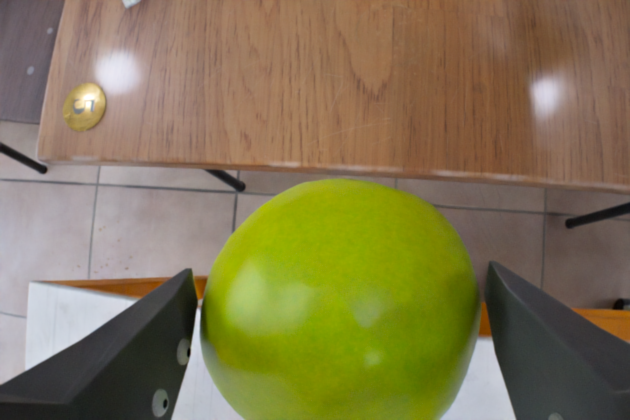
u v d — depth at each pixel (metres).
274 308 0.104
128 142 0.404
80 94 0.411
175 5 0.413
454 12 0.395
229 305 0.109
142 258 1.163
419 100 0.390
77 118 0.409
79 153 0.407
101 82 0.411
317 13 0.403
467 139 0.385
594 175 0.374
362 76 0.395
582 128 0.379
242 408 0.115
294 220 0.114
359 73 0.395
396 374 0.101
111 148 0.405
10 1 0.759
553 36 0.387
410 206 0.122
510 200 1.114
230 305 0.109
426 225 0.119
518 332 0.103
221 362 0.112
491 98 0.386
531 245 1.102
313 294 0.103
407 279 0.106
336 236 0.110
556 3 0.390
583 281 1.084
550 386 0.089
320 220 0.113
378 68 0.395
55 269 1.177
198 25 0.409
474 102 0.387
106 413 0.083
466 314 0.113
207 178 1.168
